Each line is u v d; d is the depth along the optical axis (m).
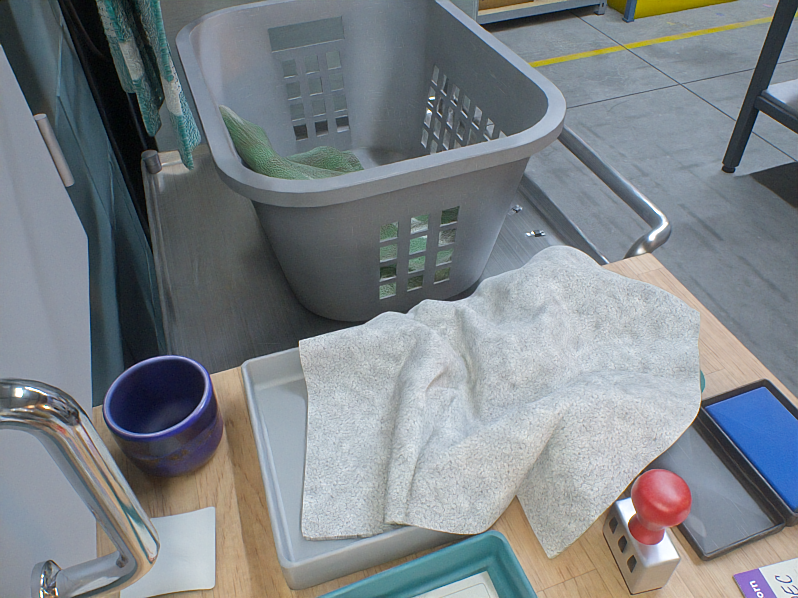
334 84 1.315
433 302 0.536
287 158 0.995
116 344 0.784
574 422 0.385
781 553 0.398
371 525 0.409
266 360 0.482
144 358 0.953
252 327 0.791
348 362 0.482
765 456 0.431
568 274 0.521
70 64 1.002
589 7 3.372
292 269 0.731
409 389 0.431
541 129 0.642
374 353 0.479
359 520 0.412
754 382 0.472
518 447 0.381
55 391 0.142
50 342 0.259
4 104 0.284
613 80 2.774
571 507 0.385
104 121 1.127
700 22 3.191
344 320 0.787
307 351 0.481
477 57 0.819
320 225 0.641
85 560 0.230
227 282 0.851
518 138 0.632
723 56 2.910
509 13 3.122
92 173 0.939
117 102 1.536
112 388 0.431
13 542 0.177
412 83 0.993
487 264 0.860
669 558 0.357
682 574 0.391
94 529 0.250
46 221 0.302
